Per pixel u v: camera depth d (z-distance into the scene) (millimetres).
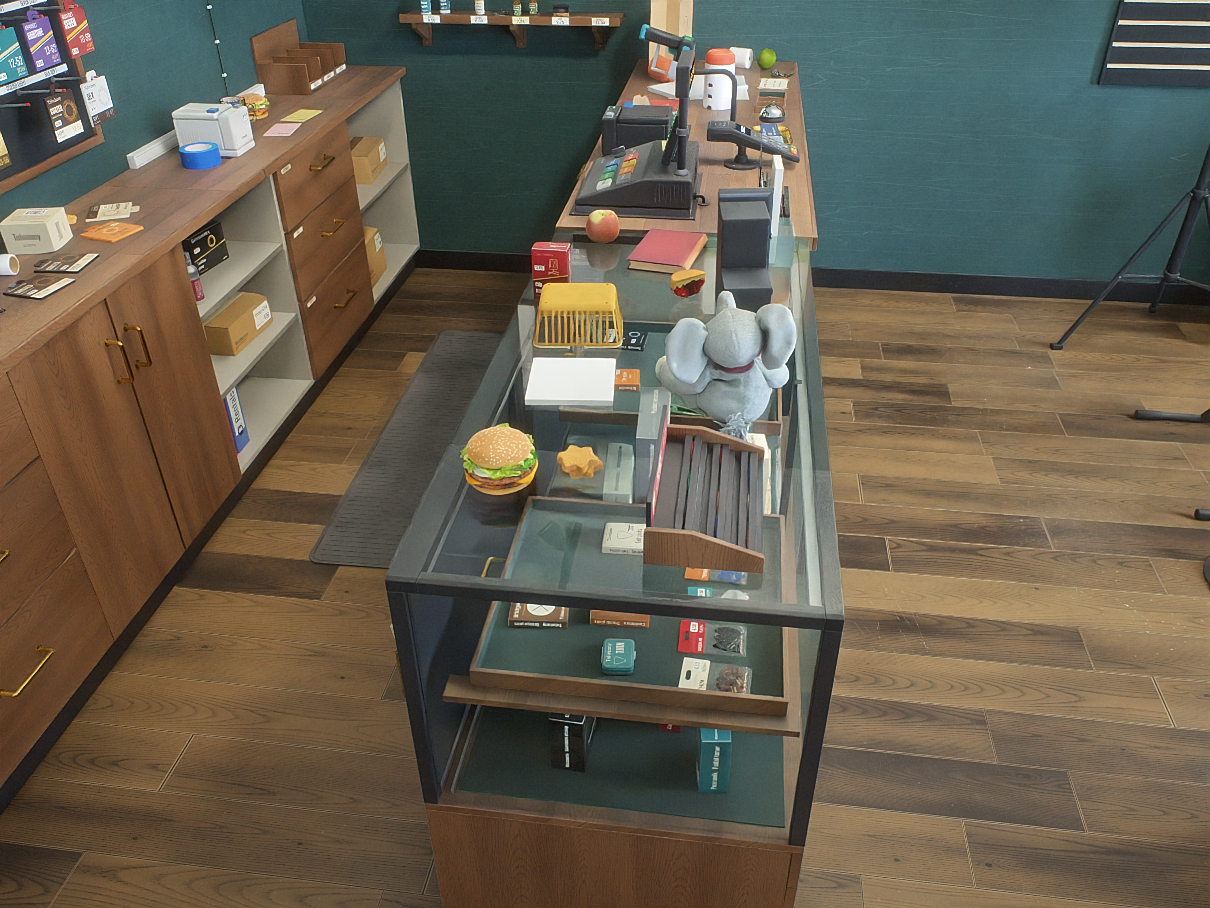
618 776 1596
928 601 2625
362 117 4192
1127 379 3624
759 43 3827
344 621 2580
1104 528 2883
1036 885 1934
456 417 3428
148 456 2453
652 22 3551
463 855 1625
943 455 3213
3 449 1955
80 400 2179
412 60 4049
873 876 1954
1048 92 3781
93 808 2103
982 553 2791
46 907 1914
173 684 2399
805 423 1654
